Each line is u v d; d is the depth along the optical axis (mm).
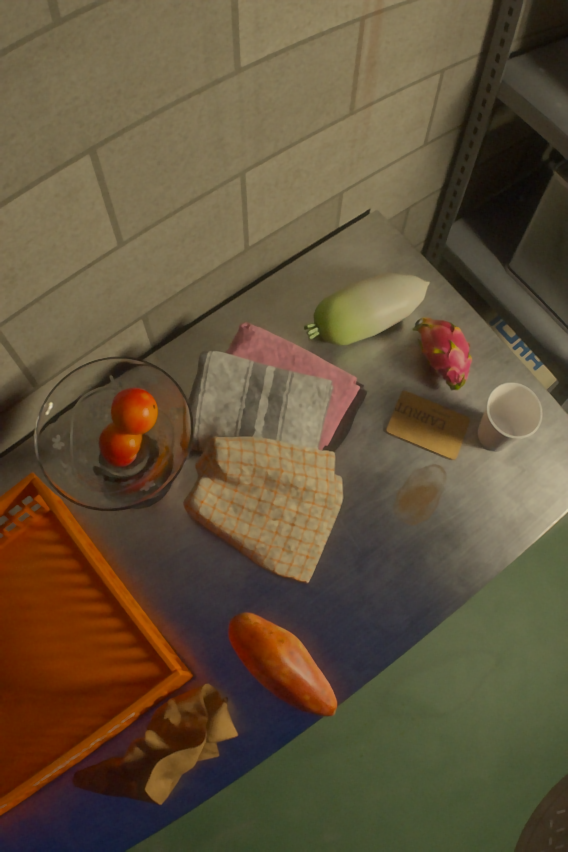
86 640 1066
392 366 1235
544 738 1855
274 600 1105
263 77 850
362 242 1316
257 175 1030
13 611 1077
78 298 992
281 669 989
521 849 1736
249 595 1107
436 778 1824
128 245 970
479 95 1190
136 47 679
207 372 1124
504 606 1983
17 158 705
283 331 1254
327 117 1013
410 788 1815
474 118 1246
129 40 664
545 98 1107
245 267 1235
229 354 1137
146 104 765
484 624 1967
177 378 1223
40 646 1060
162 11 654
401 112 1125
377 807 1798
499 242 1627
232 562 1124
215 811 1791
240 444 1097
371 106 1057
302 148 1043
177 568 1120
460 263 1616
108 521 1142
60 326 1017
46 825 977
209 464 1112
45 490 996
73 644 1063
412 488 1165
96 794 1000
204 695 1022
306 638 1087
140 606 1099
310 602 1105
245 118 900
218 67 785
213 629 1090
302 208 1193
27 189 754
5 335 944
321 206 1228
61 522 980
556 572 2015
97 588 1092
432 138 1269
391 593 1110
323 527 1125
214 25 719
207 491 1111
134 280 1049
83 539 1014
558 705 1886
